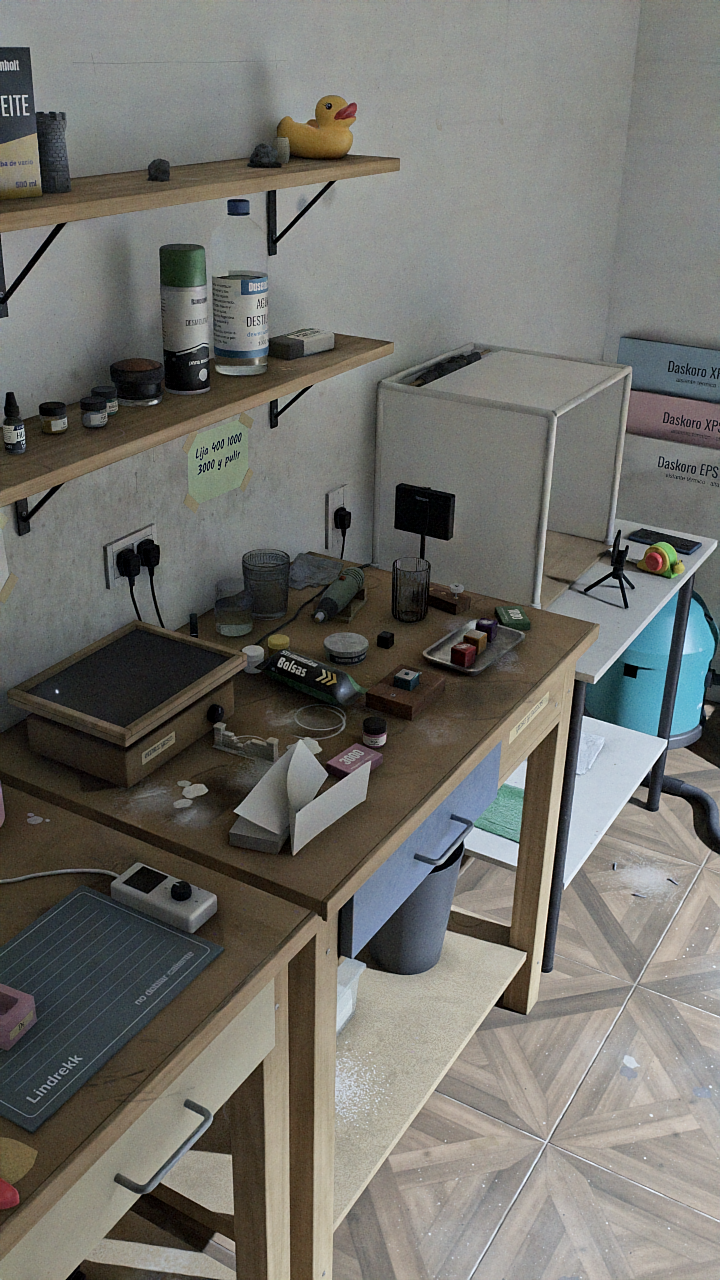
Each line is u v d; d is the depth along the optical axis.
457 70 2.449
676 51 3.213
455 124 2.496
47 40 1.525
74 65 1.574
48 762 1.688
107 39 1.612
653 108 3.297
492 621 2.045
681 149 3.300
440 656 1.996
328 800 1.535
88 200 1.400
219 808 1.597
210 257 1.914
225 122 1.865
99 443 1.555
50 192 1.453
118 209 1.440
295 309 2.156
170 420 1.652
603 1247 1.984
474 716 1.826
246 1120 1.510
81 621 1.860
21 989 1.282
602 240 3.392
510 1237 1.998
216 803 1.607
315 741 1.752
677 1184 2.097
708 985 2.547
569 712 2.191
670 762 3.335
